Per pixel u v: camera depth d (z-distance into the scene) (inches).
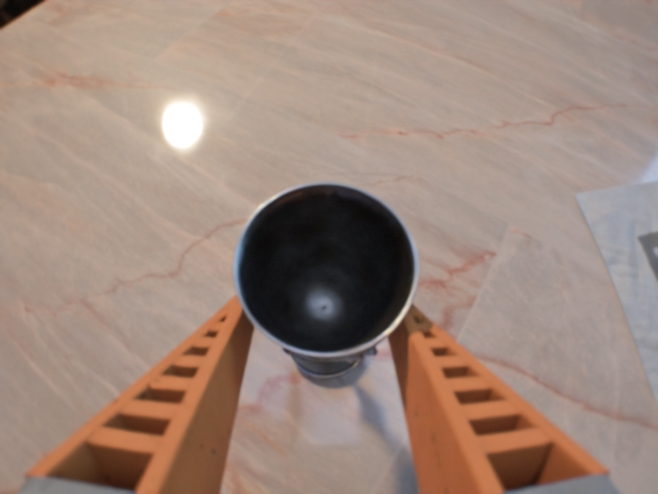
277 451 5.93
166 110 9.42
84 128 9.34
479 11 11.47
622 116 9.31
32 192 8.44
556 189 8.12
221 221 7.88
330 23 10.96
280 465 5.82
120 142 9.00
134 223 7.91
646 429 5.68
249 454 5.90
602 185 8.18
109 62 10.67
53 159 8.90
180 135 8.99
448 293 7.10
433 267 7.34
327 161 8.50
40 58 11.30
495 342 6.65
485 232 7.65
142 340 6.78
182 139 8.93
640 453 5.51
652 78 10.26
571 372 6.31
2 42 12.16
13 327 6.84
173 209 8.04
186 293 7.19
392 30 10.77
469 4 11.67
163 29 11.30
